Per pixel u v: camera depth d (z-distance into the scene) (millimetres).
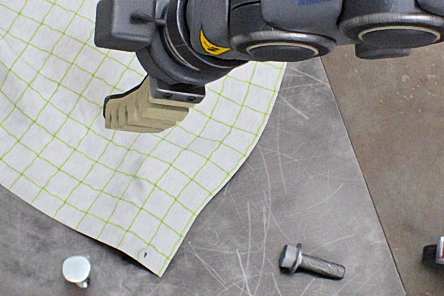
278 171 1020
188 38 535
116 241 979
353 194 1015
